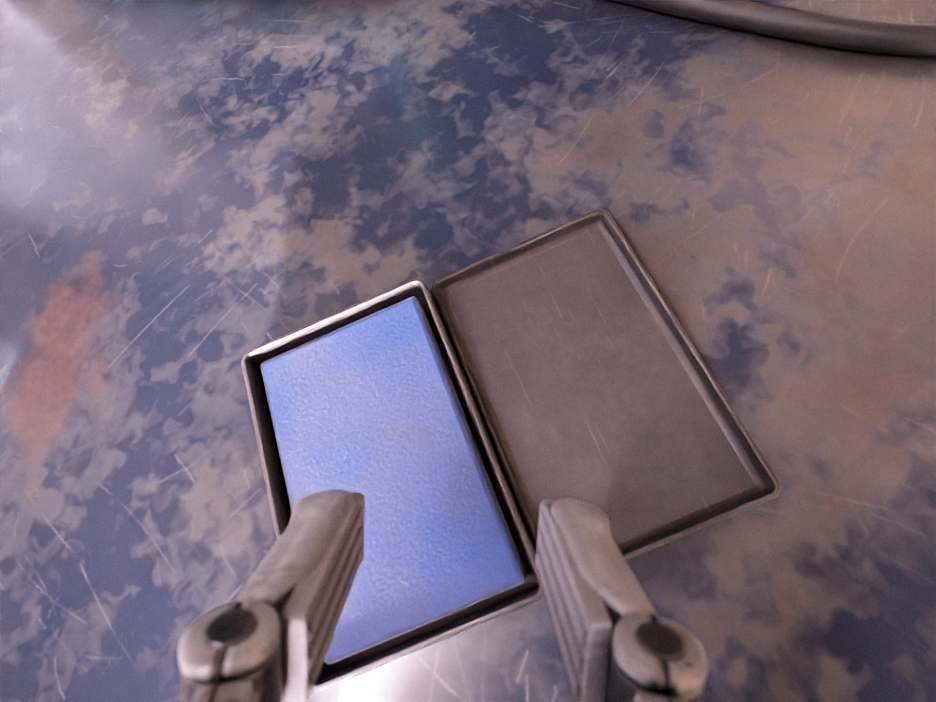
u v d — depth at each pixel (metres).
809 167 0.180
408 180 0.211
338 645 0.138
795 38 0.197
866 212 0.170
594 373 0.164
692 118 0.196
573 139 0.203
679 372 0.159
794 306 0.163
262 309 0.201
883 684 0.125
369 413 0.161
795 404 0.152
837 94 0.188
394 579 0.142
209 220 0.224
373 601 0.141
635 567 0.144
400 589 0.140
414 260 0.196
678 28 0.214
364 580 0.143
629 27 0.220
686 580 0.141
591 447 0.155
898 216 0.167
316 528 0.087
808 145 0.183
